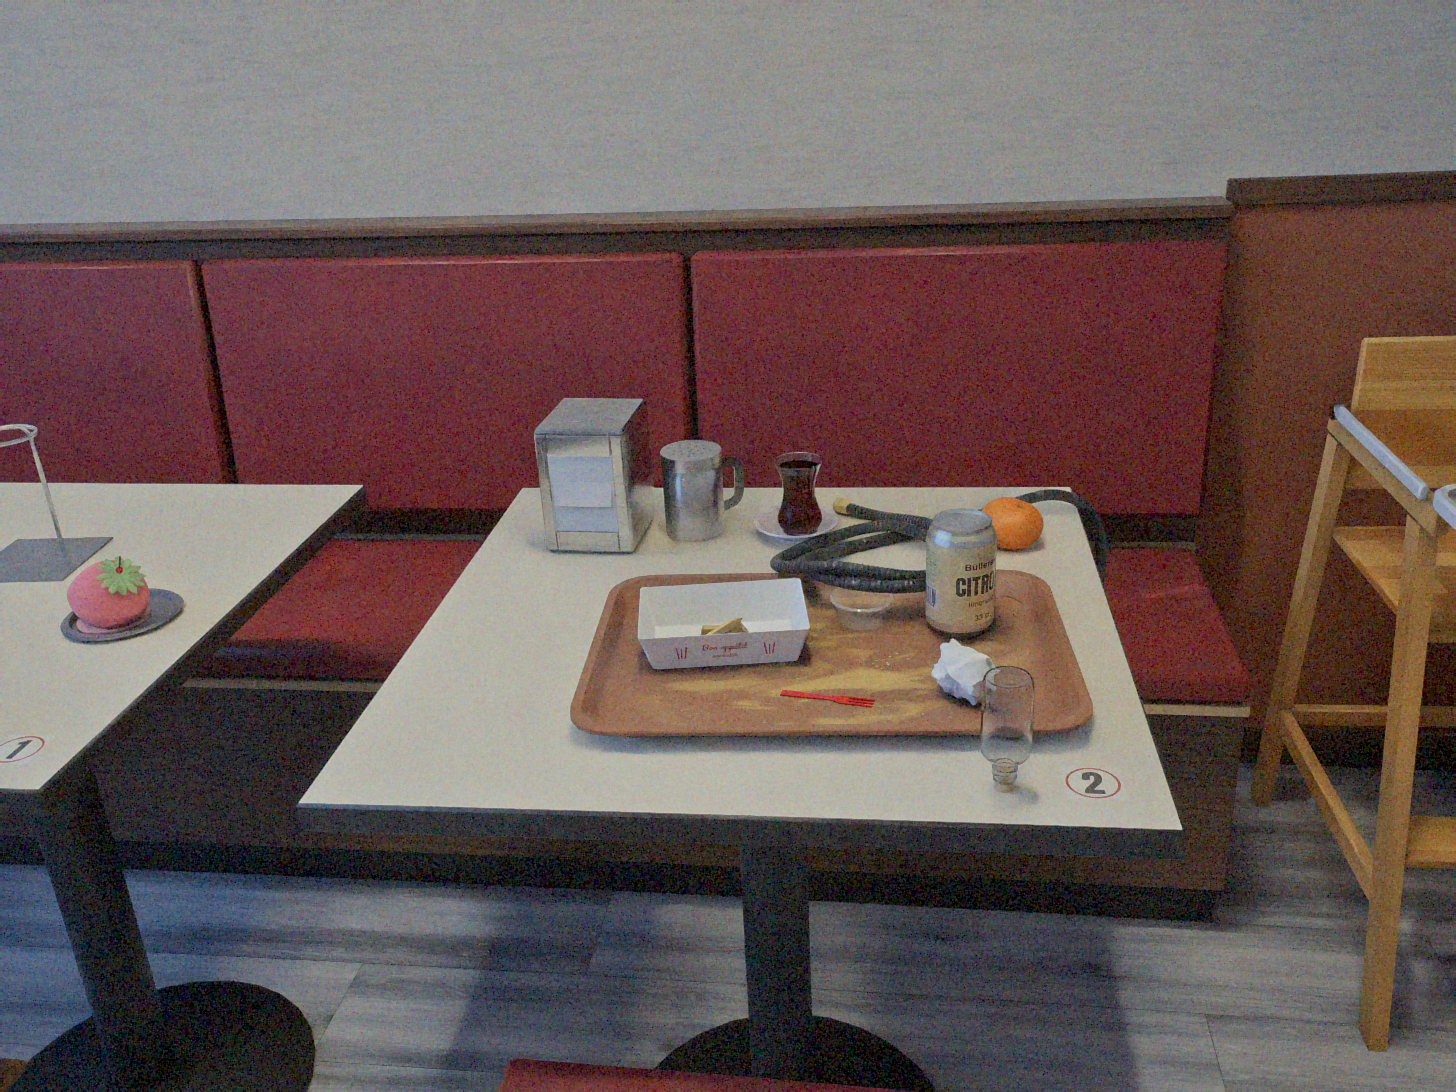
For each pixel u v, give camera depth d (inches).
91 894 61.95
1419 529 61.29
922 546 57.59
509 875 83.03
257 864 85.39
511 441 83.56
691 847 78.28
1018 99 76.39
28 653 52.18
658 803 40.73
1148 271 74.89
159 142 84.28
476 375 82.42
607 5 77.27
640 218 79.54
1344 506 83.74
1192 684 68.00
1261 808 87.29
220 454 86.76
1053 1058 68.49
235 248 83.62
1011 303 76.50
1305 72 73.89
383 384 83.47
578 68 78.94
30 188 86.73
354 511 66.61
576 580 56.02
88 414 86.98
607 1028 71.81
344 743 44.85
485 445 83.89
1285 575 86.16
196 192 85.32
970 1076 67.63
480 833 41.27
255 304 82.87
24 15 82.13
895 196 79.54
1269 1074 67.00
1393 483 64.29
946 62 76.09
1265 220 77.31
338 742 78.52
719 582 53.69
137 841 85.90
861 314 77.89
